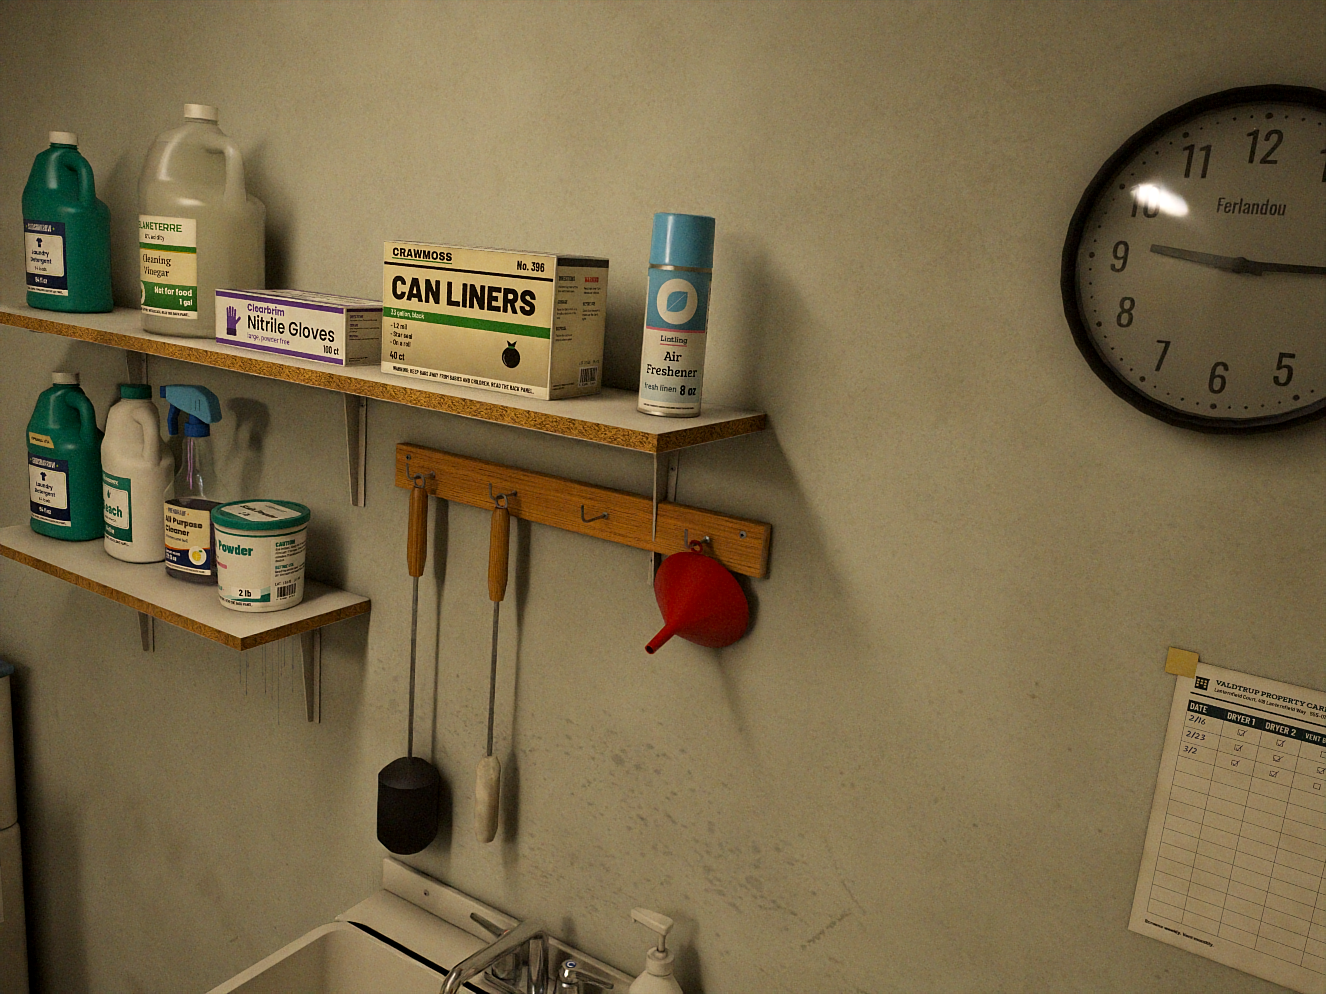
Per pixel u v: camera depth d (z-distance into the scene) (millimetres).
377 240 1477
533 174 1320
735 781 1291
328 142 1499
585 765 1413
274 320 1351
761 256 1174
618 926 1423
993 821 1125
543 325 1148
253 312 1370
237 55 1573
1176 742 1016
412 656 1489
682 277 1082
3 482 2105
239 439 1698
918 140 1065
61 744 2131
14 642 2173
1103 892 1075
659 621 1316
